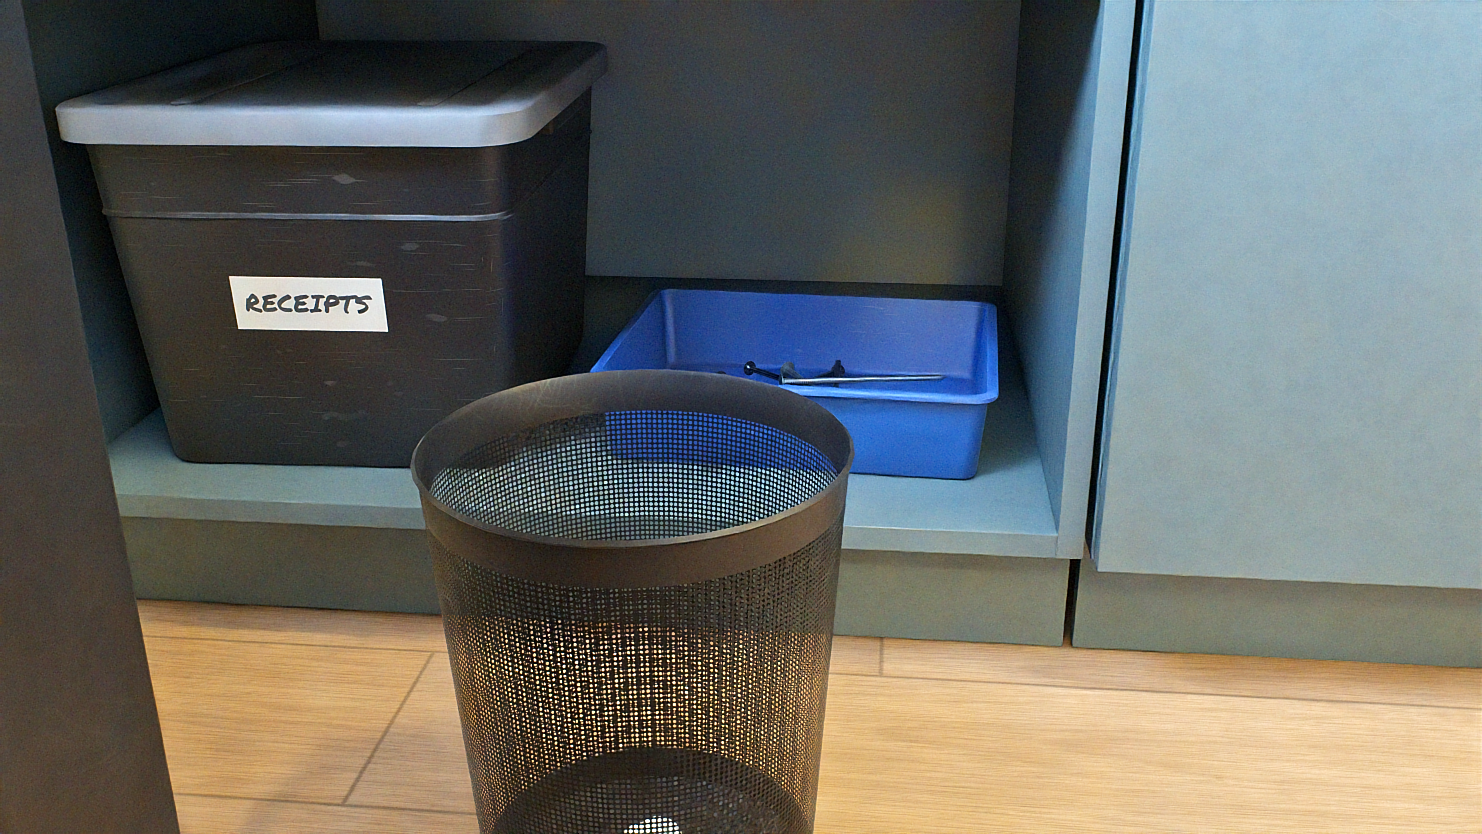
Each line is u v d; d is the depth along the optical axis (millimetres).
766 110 1440
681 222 1495
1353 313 838
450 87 1026
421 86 1043
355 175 945
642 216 1497
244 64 1164
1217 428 874
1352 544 893
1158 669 997
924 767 892
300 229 965
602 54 1211
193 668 1007
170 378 1025
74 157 1035
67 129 938
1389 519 884
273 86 1048
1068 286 926
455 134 914
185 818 849
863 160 1448
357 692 977
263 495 1002
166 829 453
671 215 1493
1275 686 975
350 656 1021
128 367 1119
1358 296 833
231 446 1046
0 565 363
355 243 967
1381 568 896
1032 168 1198
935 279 1487
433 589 1065
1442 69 781
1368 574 899
